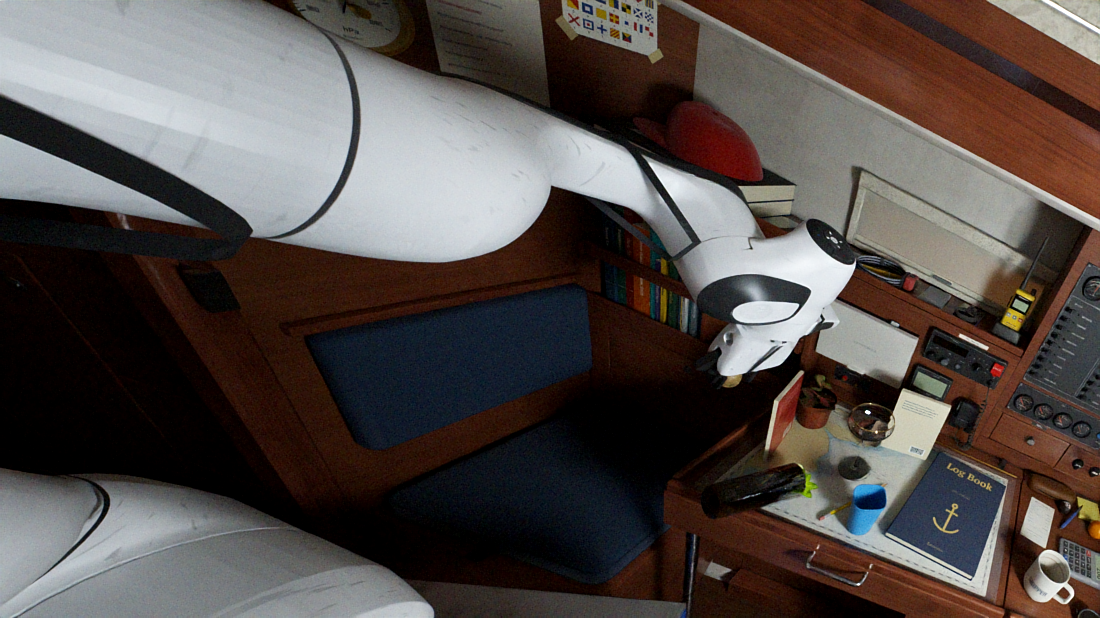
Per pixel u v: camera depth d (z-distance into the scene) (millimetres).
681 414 1153
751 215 456
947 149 408
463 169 211
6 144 130
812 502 820
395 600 286
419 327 710
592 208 928
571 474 955
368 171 185
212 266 522
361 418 697
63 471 858
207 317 534
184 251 168
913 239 1124
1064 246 1131
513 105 265
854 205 1089
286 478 667
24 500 191
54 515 197
